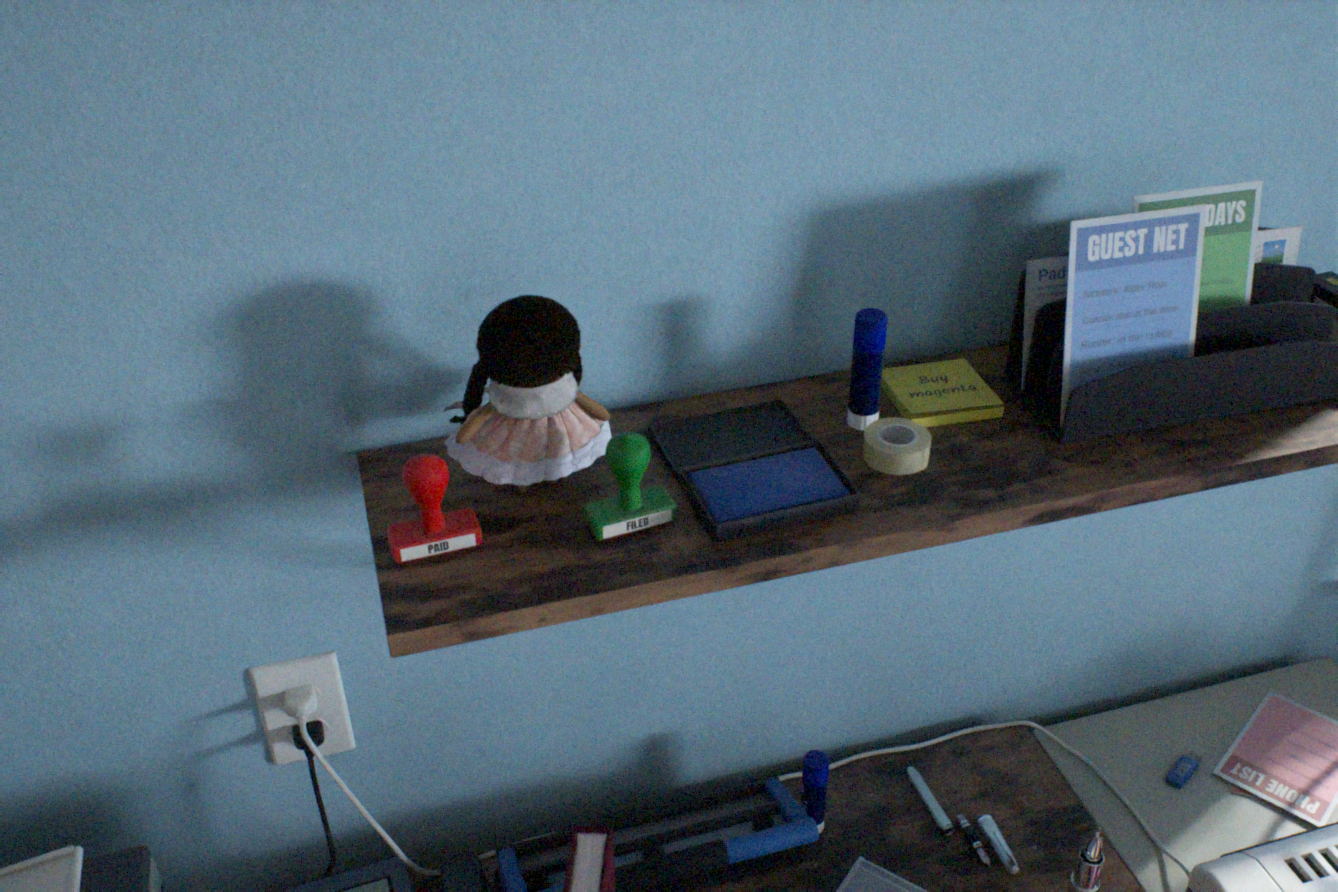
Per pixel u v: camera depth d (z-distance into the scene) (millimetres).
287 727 1092
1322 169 1105
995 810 1262
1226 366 973
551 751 1209
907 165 981
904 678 1303
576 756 1223
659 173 924
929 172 990
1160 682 1436
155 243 844
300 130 833
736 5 874
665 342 1002
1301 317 1009
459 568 855
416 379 955
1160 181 1060
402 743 1148
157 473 934
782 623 1208
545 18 841
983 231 1035
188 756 1084
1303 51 1033
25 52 761
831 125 944
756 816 1192
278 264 876
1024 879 1196
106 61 776
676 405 1021
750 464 929
